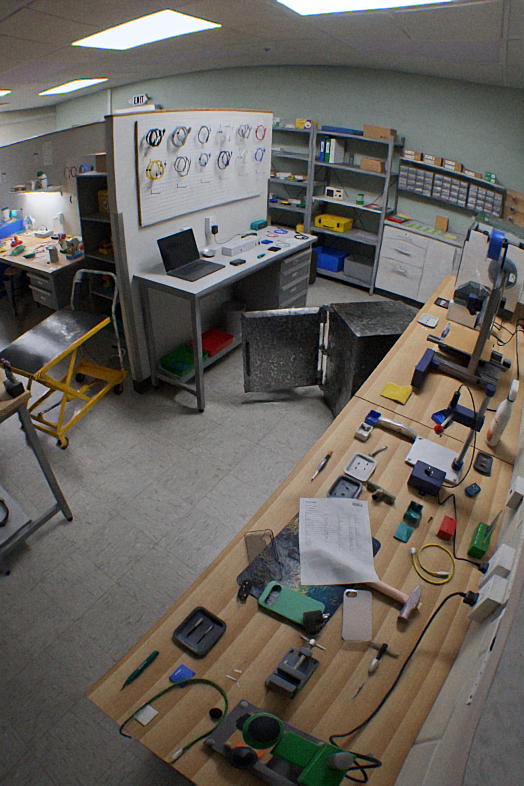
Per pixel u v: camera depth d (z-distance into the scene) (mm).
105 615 1692
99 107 5523
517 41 1678
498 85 2627
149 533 2078
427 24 1645
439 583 992
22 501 2161
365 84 3402
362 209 4384
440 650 838
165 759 625
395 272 4181
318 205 4652
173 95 4735
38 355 2213
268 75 3903
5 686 1296
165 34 2202
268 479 2402
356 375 2360
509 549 849
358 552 1082
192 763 624
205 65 3802
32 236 3886
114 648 1566
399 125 3522
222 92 4361
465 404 1613
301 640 887
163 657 836
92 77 3699
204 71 4258
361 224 4492
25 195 3910
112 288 3295
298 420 2811
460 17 1506
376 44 2226
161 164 2124
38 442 1725
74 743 1163
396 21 1681
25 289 4555
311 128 3722
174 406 2884
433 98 3095
